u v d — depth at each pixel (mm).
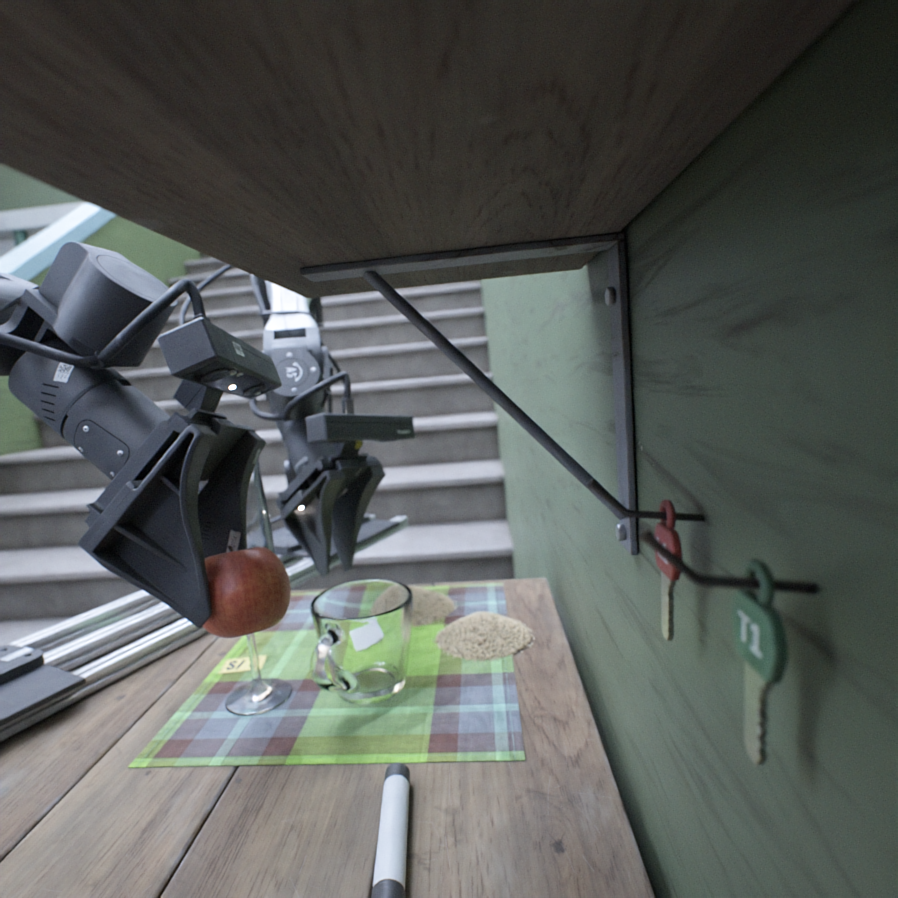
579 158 176
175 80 113
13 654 555
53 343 373
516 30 107
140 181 163
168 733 461
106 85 113
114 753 443
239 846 341
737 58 125
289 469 878
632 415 295
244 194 181
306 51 107
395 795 348
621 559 349
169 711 495
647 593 296
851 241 119
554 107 140
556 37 110
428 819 348
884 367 112
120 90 115
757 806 185
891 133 107
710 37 115
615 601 375
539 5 100
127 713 498
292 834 346
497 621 571
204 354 323
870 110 112
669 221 223
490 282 2148
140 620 657
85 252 353
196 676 553
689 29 112
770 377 156
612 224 266
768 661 138
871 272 114
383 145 153
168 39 100
